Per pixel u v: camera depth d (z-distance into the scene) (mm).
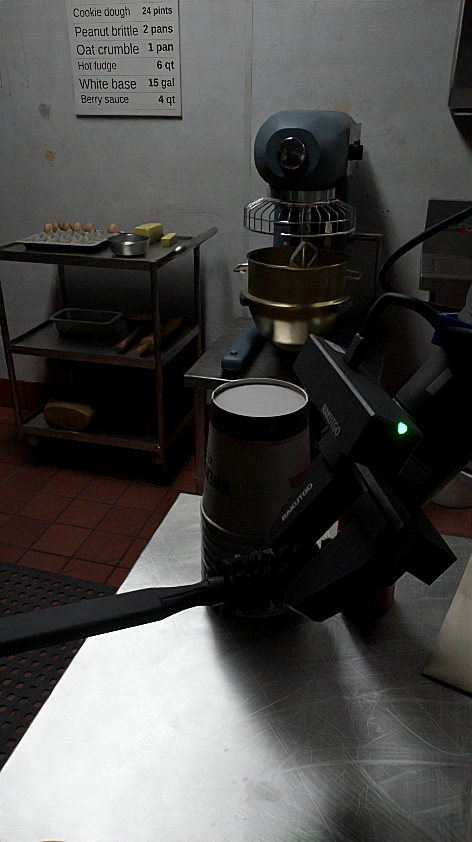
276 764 422
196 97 2252
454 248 2196
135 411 2510
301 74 2133
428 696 472
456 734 443
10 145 2513
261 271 1904
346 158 1801
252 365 2059
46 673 1619
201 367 2040
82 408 2396
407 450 301
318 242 2132
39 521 2225
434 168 2147
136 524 2213
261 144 1736
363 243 2313
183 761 424
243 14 2103
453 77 1906
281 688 478
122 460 2615
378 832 383
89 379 2647
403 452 301
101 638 522
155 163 2391
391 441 298
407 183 2189
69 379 2918
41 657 1666
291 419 479
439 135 2101
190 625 535
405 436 298
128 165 2421
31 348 2284
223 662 500
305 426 497
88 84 2322
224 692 474
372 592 351
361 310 2420
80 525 2205
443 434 342
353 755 428
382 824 387
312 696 471
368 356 2142
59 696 470
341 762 424
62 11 2249
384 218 2257
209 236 2240
